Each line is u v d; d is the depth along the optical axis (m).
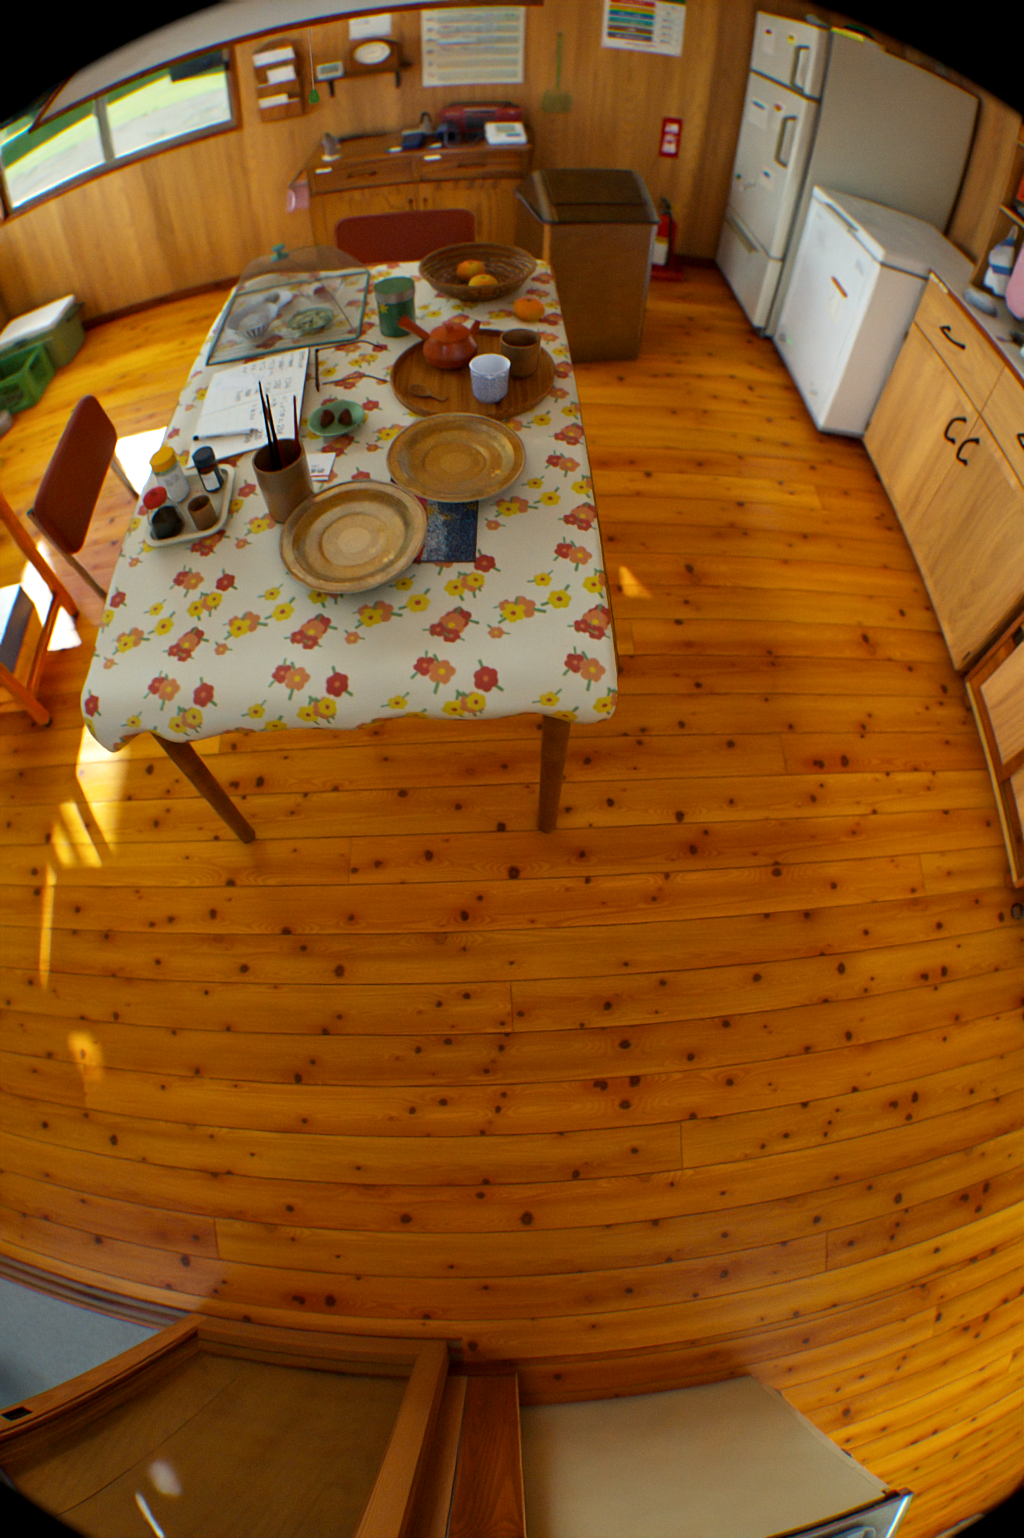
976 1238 1.309
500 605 1.047
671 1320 1.287
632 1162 1.424
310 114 1.693
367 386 1.229
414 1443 0.739
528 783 1.713
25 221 1.696
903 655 1.866
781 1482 0.677
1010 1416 1.026
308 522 1.062
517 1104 1.467
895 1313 1.254
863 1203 1.371
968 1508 0.824
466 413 1.140
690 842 1.669
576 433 1.180
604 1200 1.394
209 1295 1.272
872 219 1.485
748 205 2.002
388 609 1.042
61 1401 0.584
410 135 1.741
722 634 1.864
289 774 1.710
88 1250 1.279
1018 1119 1.418
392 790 1.701
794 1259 1.331
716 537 1.981
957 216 1.524
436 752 1.735
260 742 1.738
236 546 1.087
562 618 1.041
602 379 2.228
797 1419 0.923
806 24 0.834
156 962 1.546
